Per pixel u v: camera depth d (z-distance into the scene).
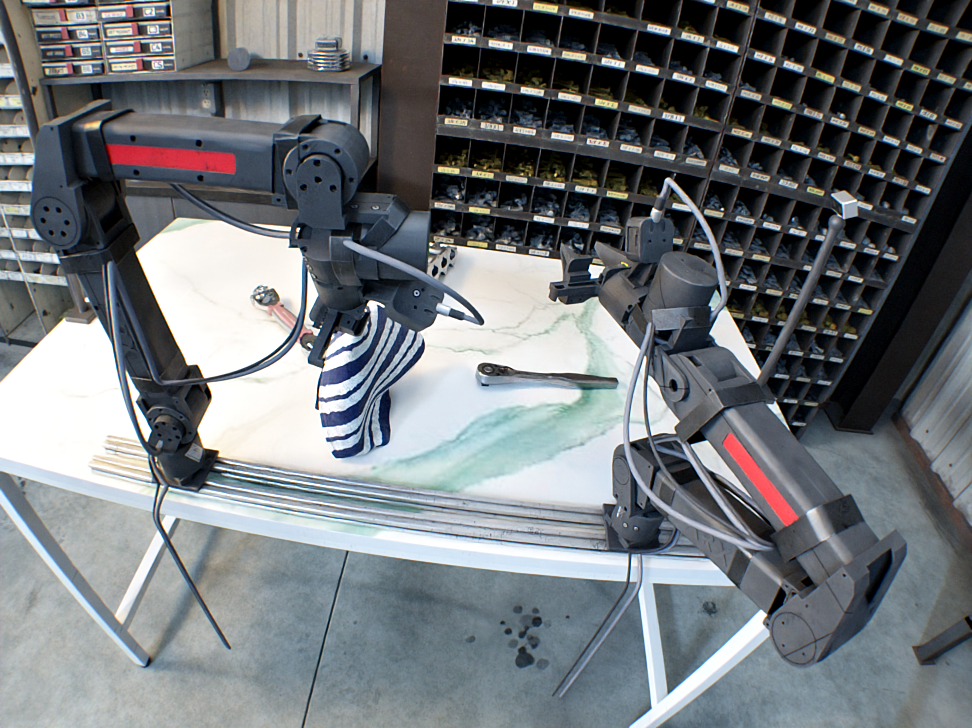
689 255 0.525
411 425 0.799
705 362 0.488
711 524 0.487
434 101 1.581
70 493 1.574
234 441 0.730
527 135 1.464
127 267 0.473
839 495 0.389
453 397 0.858
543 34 1.441
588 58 1.316
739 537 0.460
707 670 0.923
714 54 1.457
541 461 0.771
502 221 1.812
